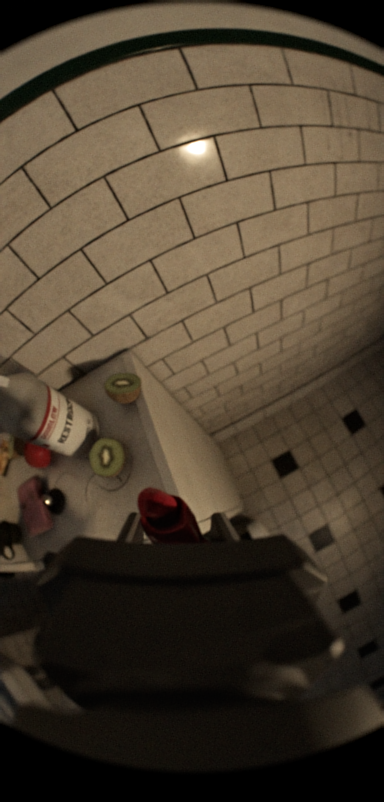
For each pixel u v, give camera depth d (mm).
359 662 389
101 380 431
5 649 339
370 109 119
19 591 691
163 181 230
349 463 935
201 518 331
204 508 374
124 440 364
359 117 143
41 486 372
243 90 126
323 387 1128
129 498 321
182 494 314
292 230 354
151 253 318
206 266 372
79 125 127
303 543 848
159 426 383
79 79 70
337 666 427
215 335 529
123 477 338
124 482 334
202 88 120
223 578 64
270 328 582
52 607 57
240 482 1059
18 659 342
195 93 126
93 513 324
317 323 643
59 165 160
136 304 385
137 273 337
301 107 146
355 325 751
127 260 312
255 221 322
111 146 166
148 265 333
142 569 67
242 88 123
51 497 346
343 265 469
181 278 376
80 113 113
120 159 185
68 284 302
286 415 1130
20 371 382
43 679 271
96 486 343
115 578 61
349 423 1011
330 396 1097
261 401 962
